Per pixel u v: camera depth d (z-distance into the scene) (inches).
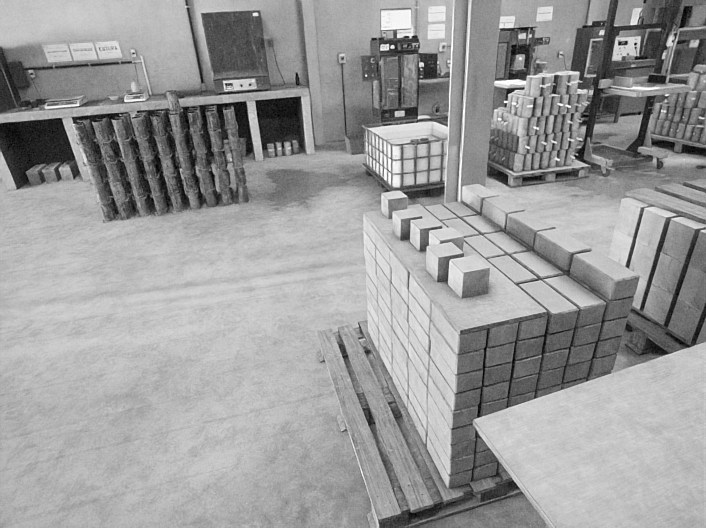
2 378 102.06
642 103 322.28
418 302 64.85
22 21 229.90
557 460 34.47
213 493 73.53
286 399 91.53
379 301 86.35
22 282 143.46
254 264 146.13
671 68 343.98
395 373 84.02
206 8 248.25
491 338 54.16
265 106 278.44
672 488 31.97
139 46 247.85
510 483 71.48
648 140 217.63
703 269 86.44
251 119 253.05
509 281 61.42
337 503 70.84
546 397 40.25
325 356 94.18
